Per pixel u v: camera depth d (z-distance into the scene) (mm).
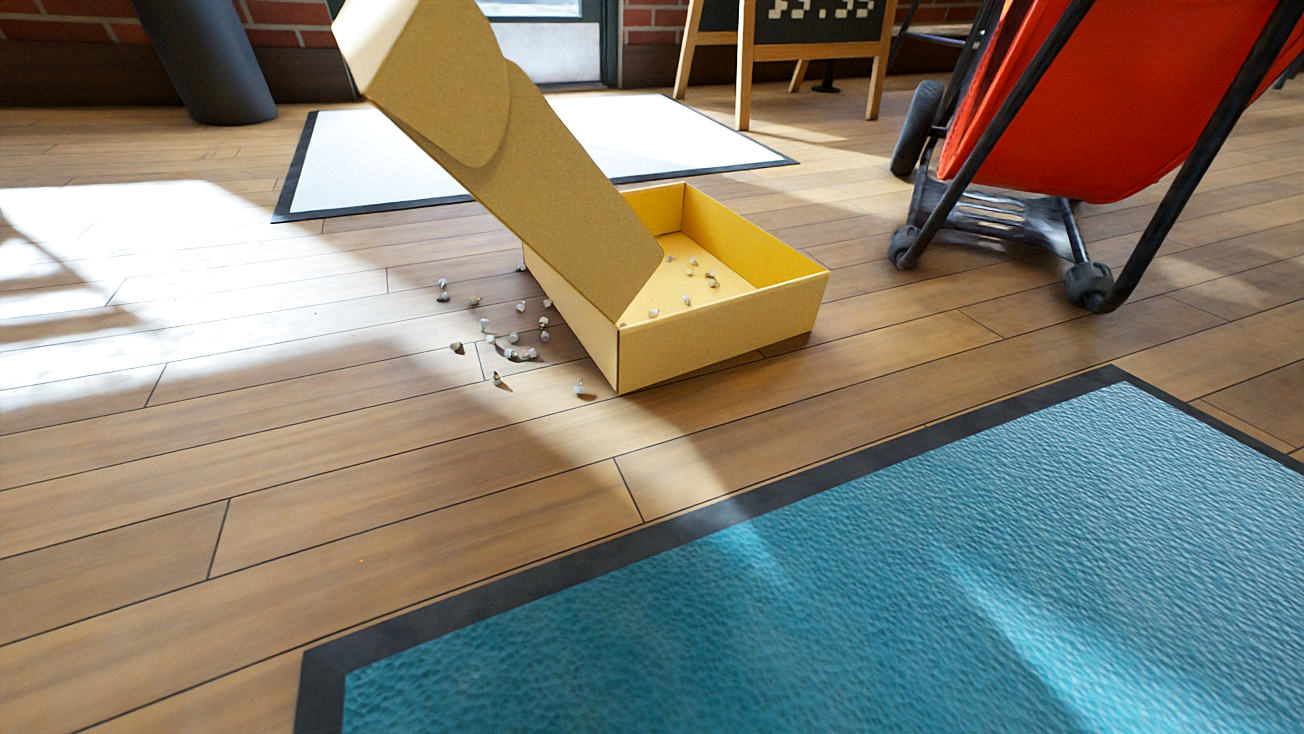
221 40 1290
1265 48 504
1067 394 614
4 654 368
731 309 601
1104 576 431
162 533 439
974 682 363
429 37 316
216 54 1292
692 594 404
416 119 336
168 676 357
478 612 388
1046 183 759
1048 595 415
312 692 346
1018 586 420
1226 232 1021
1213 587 429
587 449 528
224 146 1246
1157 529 470
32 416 541
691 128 1516
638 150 1325
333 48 1556
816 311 690
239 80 1344
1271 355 701
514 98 361
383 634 375
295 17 1491
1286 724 356
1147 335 730
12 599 397
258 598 398
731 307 599
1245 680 376
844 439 551
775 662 367
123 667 362
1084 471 519
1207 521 479
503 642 371
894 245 853
